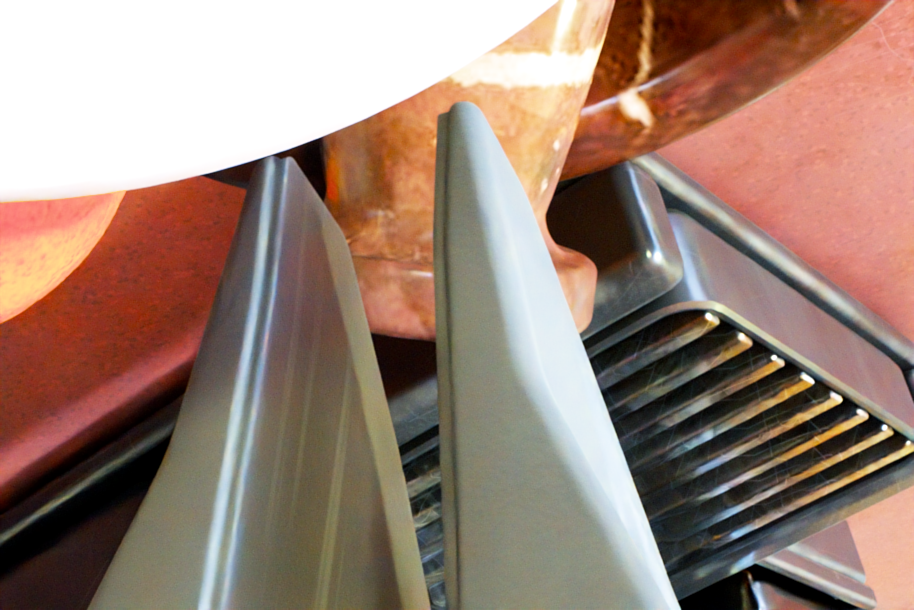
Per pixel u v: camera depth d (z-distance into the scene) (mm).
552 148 187
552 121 185
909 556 661
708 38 206
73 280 391
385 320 184
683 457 451
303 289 144
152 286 400
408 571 156
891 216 440
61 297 396
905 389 470
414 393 391
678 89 208
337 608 142
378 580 150
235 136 74
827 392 430
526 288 131
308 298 144
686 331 385
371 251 186
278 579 134
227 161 76
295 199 145
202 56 69
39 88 68
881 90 390
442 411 125
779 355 408
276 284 139
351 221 190
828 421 445
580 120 210
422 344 391
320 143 193
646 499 460
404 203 186
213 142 74
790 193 421
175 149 74
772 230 435
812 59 207
